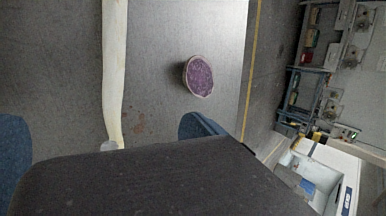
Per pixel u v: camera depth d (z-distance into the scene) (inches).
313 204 302.49
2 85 4.04
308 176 347.88
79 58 5.38
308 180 350.01
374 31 82.96
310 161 336.11
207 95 9.74
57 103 5.30
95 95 6.16
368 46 87.97
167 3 7.00
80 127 6.10
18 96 4.43
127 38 6.33
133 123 7.78
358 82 97.45
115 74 5.68
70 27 4.90
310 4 91.36
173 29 7.66
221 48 10.59
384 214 230.07
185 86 8.56
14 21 3.81
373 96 92.22
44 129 5.22
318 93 104.01
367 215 261.02
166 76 8.27
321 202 304.70
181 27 7.94
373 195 300.71
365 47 89.41
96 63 5.83
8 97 4.23
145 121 8.24
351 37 93.33
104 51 5.37
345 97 106.02
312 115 115.24
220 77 11.53
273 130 148.65
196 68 8.34
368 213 264.43
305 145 266.00
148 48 7.10
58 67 5.02
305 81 126.37
